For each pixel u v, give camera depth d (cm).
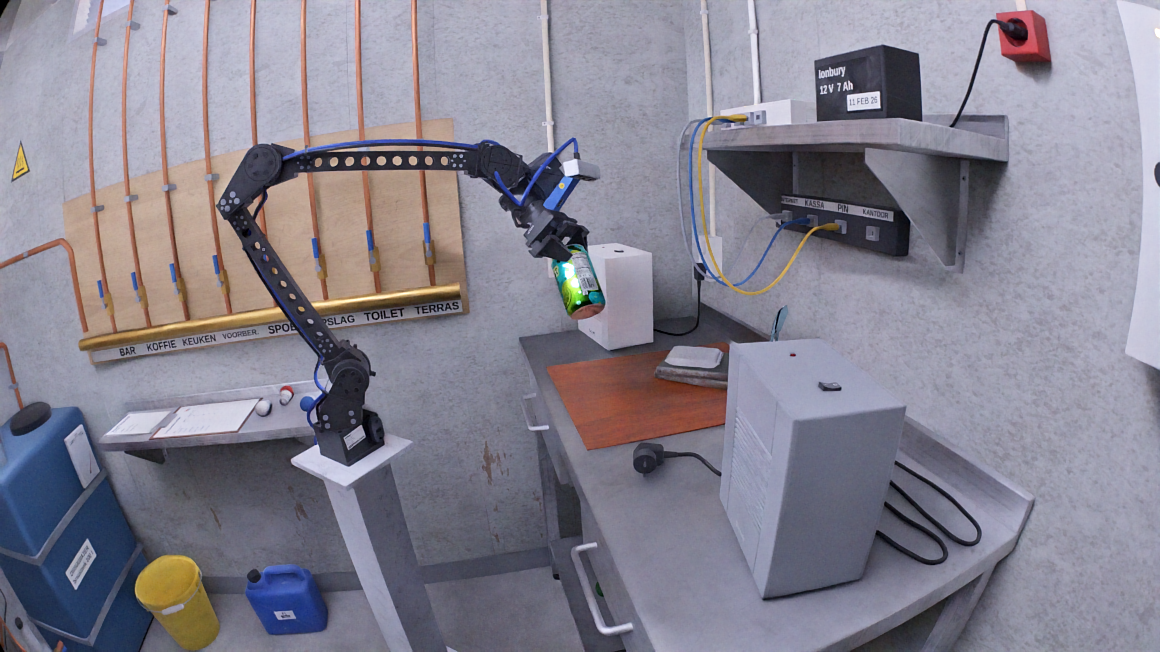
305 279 130.4
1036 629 46.5
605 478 79.6
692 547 62.9
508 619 154.4
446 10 120.4
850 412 45.1
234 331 128.4
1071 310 45.5
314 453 89.4
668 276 158.6
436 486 159.9
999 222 55.6
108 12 91.9
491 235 142.1
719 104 127.1
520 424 160.7
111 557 113.2
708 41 123.7
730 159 97.8
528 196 88.6
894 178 57.6
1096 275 40.9
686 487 75.9
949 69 57.5
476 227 140.4
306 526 152.7
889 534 59.5
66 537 91.0
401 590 97.1
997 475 57.6
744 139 77.0
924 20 58.9
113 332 112.4
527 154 138.0
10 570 67.0
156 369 125.4
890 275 79.5
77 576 90.0
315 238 121.2
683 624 50.6
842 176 87.5
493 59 127.9
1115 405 38.7
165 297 119.5
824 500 48.0
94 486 114.5
